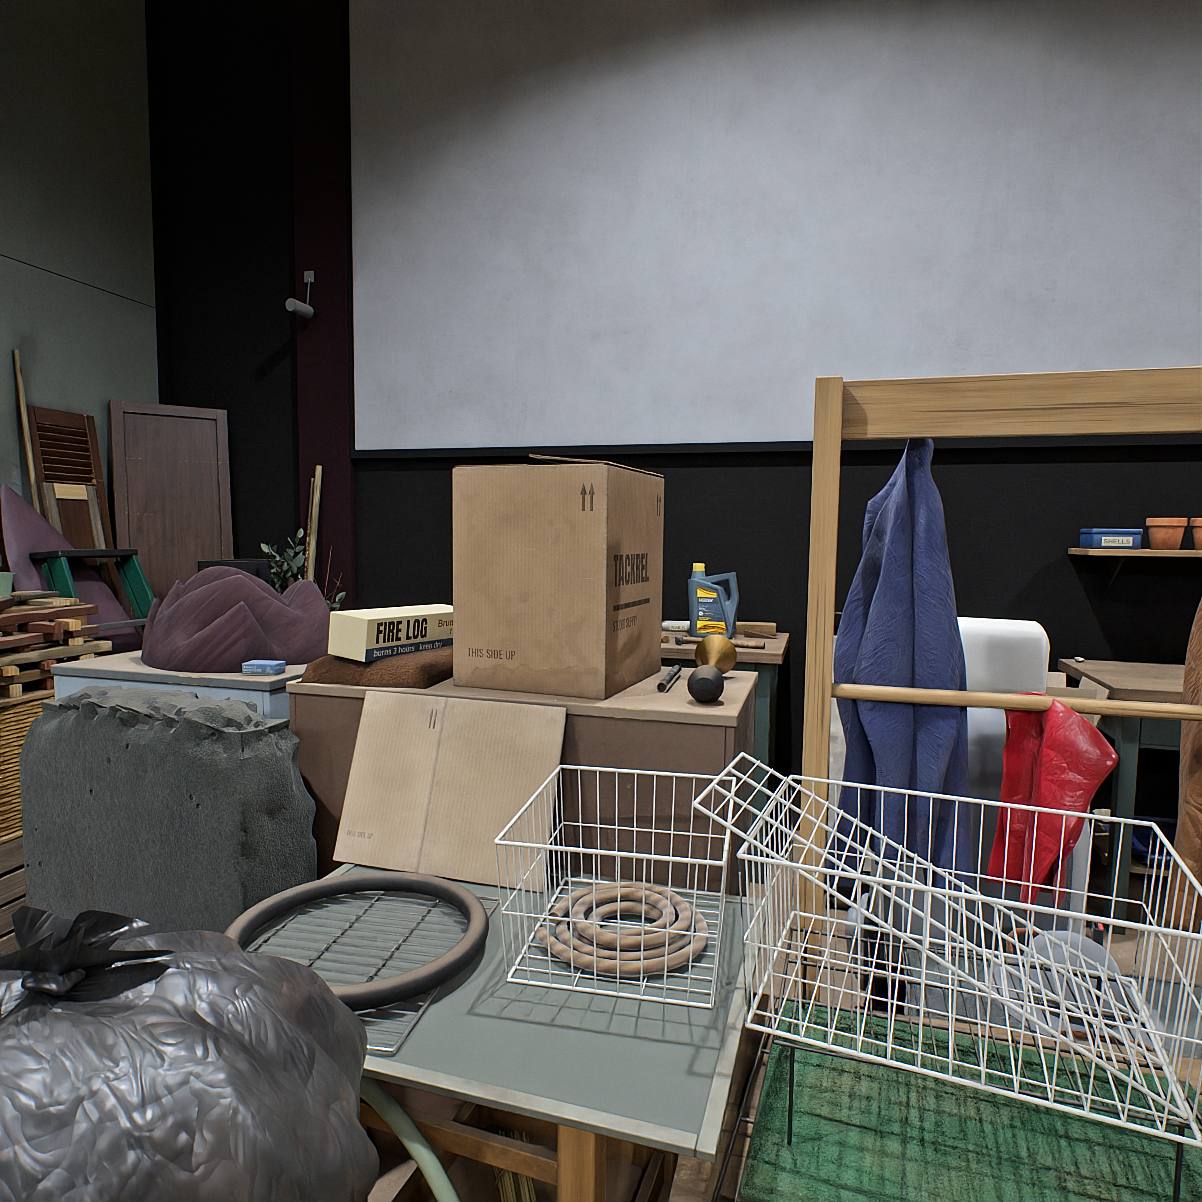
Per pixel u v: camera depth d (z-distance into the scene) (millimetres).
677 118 3241
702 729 1341
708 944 1157
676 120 3243
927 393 1327
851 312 3117
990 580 3083
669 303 3309
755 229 3191
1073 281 2900
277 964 741
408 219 3602
